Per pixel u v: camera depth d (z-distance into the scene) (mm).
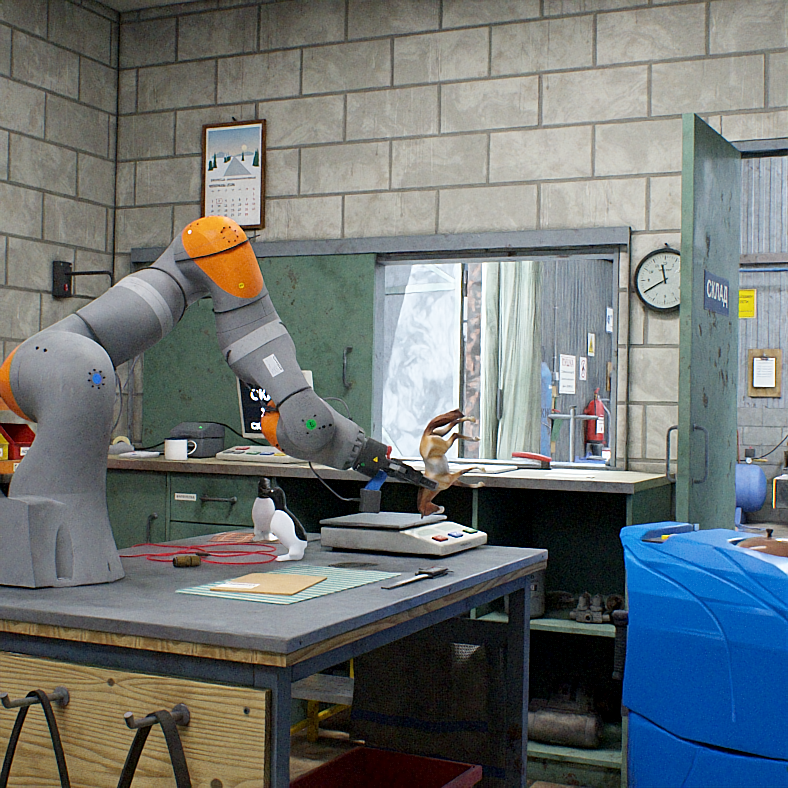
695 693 2635
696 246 3595
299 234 4815
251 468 4191
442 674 2880
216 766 1730
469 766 2568
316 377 4740
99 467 2160
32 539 2054
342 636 1829
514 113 4447
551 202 4384
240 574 2277
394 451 10156
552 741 3857
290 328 4791
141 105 5146
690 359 3558
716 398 3832
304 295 4767
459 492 4507
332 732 4335
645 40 4248
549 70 4397
